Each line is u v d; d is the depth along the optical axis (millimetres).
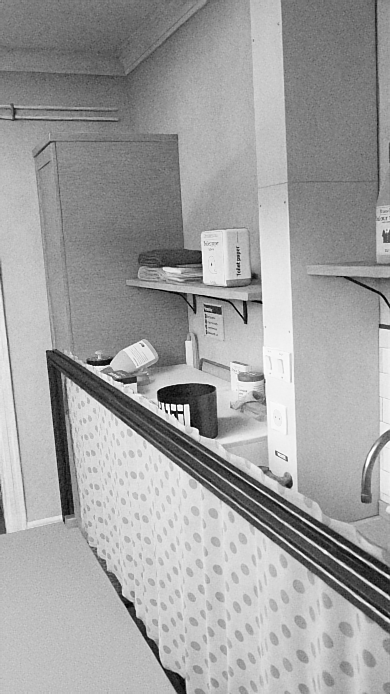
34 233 3543
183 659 1423
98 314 2995
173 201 3072
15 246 3511
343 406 1798
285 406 1770
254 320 2531
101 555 2021
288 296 1693
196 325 3101
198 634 1281
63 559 2028
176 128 3044
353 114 1688
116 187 2951
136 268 3041
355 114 1690
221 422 2109
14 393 3612
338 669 797
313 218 1679
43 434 3710
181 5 2742
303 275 1689
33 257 3558
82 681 1444
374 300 1795
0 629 1664
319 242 1696
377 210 1468
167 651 1460
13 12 2817
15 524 3687
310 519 769
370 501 1476
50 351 2179
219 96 2584
